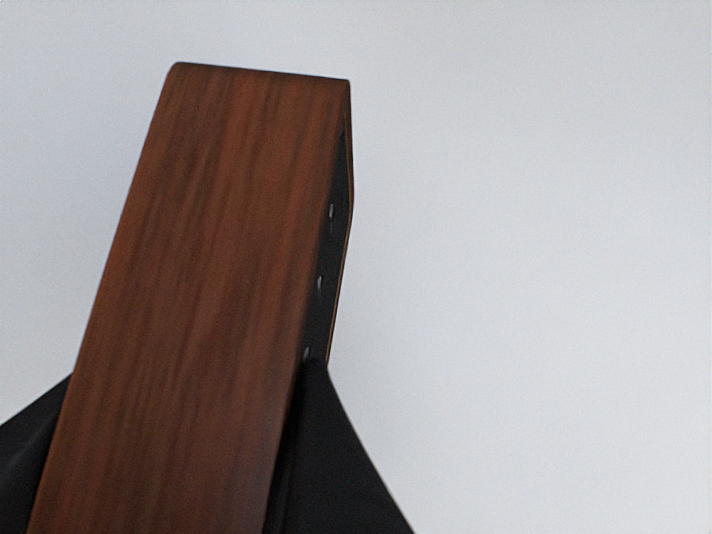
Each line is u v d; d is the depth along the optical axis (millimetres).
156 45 216
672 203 233
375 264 226
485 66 225
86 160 216
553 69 227
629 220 232
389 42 222
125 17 214
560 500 236
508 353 231
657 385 237
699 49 231
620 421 236
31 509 75
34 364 218
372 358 228
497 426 233
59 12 213
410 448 231
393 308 227
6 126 213
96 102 215
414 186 225
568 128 229
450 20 223
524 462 234
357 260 225
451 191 227
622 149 231
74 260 218
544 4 226
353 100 222
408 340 228
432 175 226
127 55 215
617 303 234
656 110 231
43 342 218
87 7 213
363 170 224
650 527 240
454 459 232
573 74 228
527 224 229
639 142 231
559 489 236
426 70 224
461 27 224
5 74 212
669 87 231
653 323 235
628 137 231
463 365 230
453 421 231
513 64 226
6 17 211
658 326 236
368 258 226
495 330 231
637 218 233
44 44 213
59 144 215
